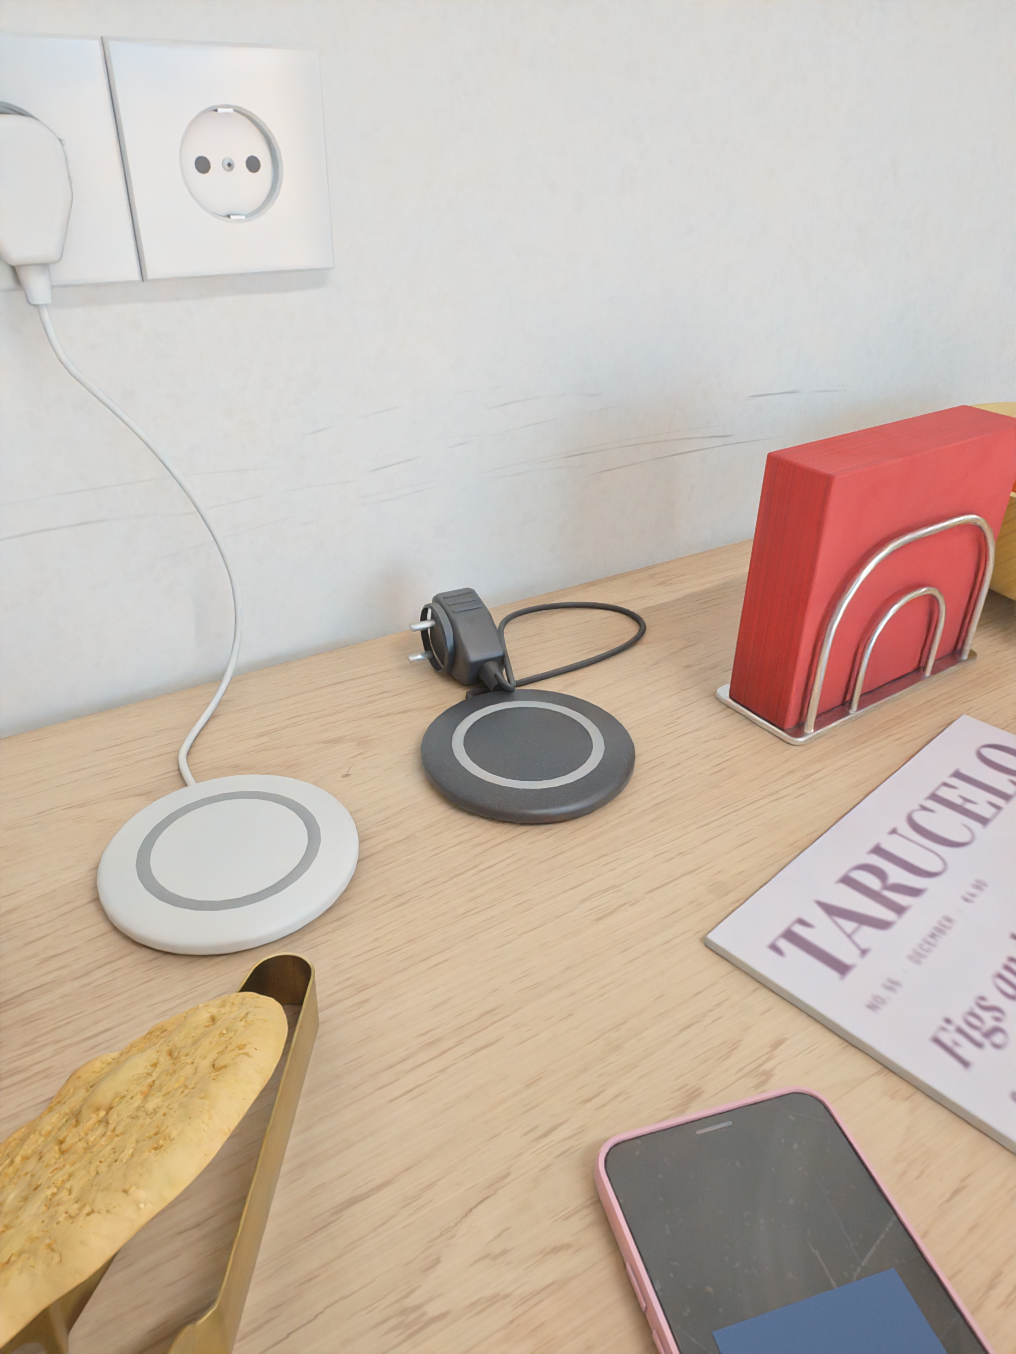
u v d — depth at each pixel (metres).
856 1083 0.291
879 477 0.402
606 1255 0.246
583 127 0.472
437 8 0.412
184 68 0.364
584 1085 0.289
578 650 0.518
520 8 0.430
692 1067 0.295
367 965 0.327
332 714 0.460
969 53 0.586
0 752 0.428
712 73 0.497
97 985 0.318
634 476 0.593
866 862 0.370
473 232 0.466
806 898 0.352
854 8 0.526
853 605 0.434
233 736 0.443
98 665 0.462
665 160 0.505
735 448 0.630
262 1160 0.239
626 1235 0.241
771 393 0.625
